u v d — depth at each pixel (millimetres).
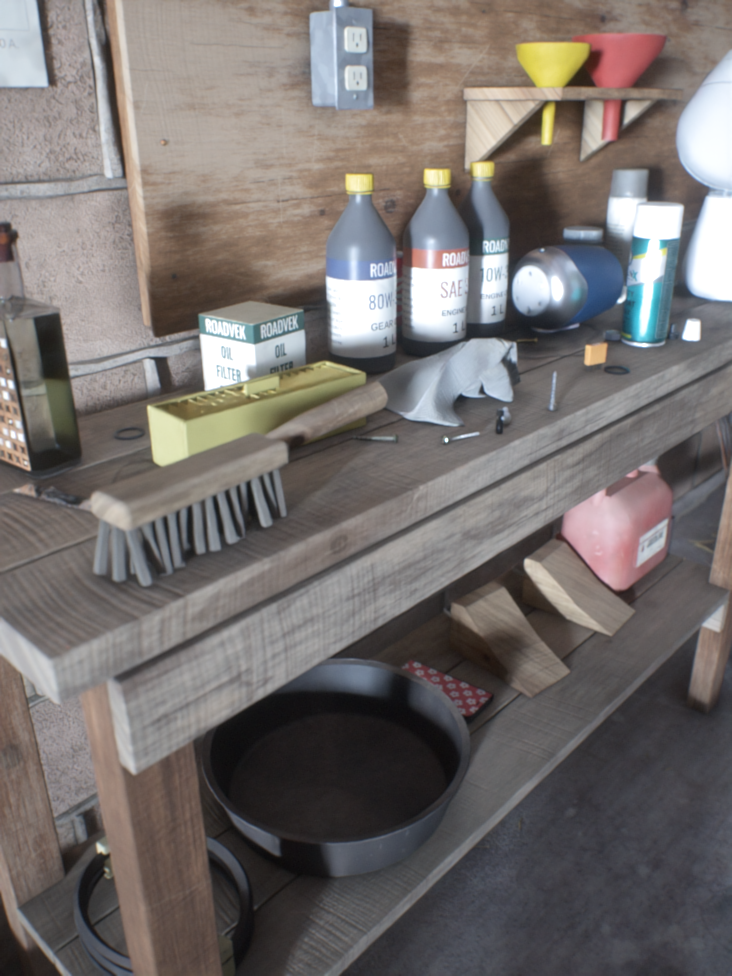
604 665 1407
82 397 1010
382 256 1010
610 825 1481
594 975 1226
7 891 990
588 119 1507
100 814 1216
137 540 590
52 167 908
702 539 2440
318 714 1284
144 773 629
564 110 1467
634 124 1651
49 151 900
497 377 948
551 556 1554
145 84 899
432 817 1033
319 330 1266
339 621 715
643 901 1339
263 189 1050
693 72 1766
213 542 645
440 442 856
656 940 1276
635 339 1182
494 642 1380
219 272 1037
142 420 919
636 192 1506
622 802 1530
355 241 998
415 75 1184
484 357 944
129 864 660
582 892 1356
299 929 961
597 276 1221
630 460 1057
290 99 1041
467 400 974
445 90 1237
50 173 908
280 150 1052
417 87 1194
